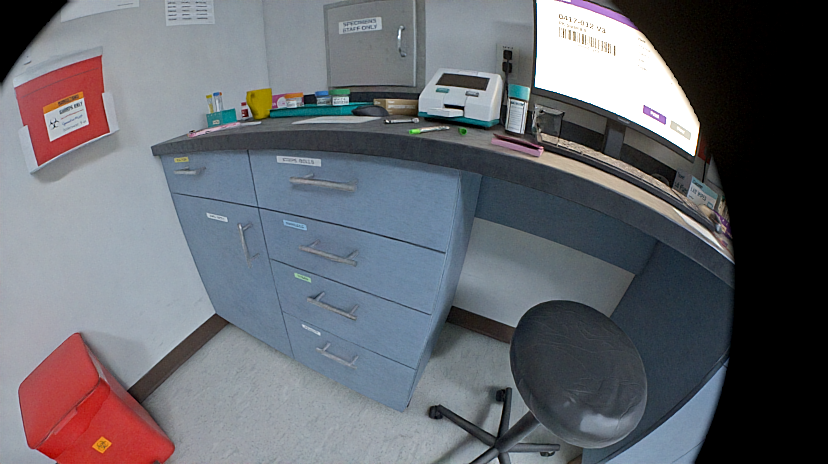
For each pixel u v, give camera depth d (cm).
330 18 70.3
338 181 48.1
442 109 44.8
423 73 72.1
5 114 24.2
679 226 16.7
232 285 96.2
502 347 113.2
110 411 55.0
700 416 20.1
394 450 83.1
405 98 79.2
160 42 55.5
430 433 86.7
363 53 75.2
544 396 34.6
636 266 59.4
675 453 26.9
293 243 64.6
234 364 113.9
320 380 107.3
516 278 97.2
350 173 45.8
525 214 78.1
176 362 110.7
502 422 75.4
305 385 105.6
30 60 22.0
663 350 38.8
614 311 74.3
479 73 50.2
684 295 33.7
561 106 54.4
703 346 22.7
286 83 99.3
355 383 88.3
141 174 73.9
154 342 98.5
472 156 31.3
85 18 28.9
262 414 95.5
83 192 57.9
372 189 45.4
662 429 29.5
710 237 14.6
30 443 31.9
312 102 97.2
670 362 34.3
